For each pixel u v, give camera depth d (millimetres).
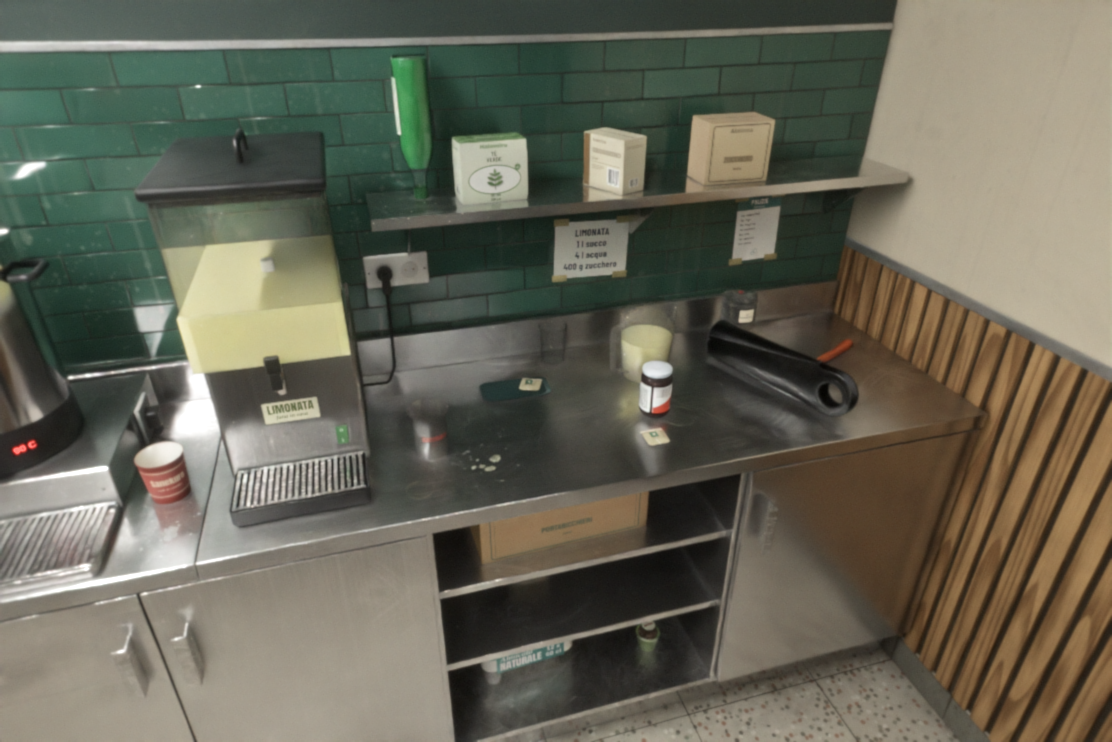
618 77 1659
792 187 1687
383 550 1354
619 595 1802
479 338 1849
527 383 1749
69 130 1412
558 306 1902
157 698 1370
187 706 1400
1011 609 1703
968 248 1665
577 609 1763
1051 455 1543
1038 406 1556
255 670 1406
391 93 1539
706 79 1721
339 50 1473
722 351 1812
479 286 1810
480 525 1524
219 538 1301
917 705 2008
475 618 1739
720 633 1818
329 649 1435
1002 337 1604
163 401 1694
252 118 1489
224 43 1411
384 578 1388
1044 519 1570
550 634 1698
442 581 1539
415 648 1503
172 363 1665
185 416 1651
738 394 1731
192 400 1711
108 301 1581
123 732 1386
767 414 1654
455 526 1372
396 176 1624
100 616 1247
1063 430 1496
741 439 1567
